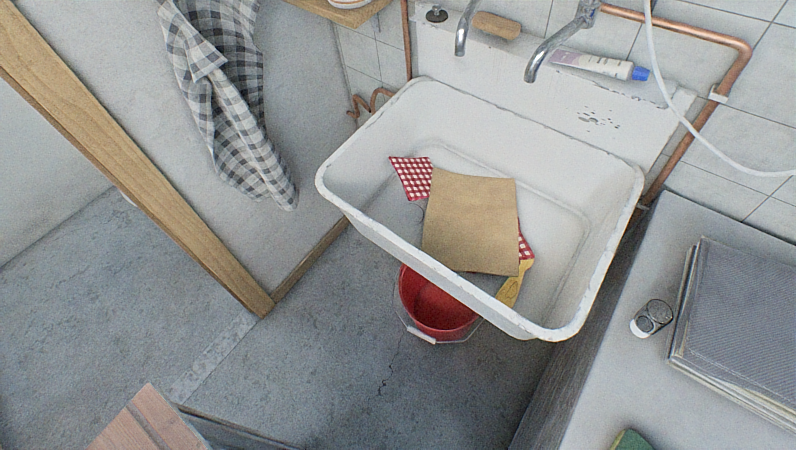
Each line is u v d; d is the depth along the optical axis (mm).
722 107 665
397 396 1328
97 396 1390
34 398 1400
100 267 1709
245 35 886
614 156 845
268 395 1356
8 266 1743
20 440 1321
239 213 1197
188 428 561
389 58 1122
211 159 1032
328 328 1483
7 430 1343
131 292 1627
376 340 1445
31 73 655
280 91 1128
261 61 966
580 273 780
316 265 1647
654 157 792
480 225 934
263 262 1393
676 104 697
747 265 617
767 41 571
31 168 1686
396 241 752
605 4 652
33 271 1719
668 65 675
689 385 582
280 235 1408
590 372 603
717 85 642
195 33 760
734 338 558
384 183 1074
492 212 960
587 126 843
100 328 1542
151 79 827
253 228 1277
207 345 1474
